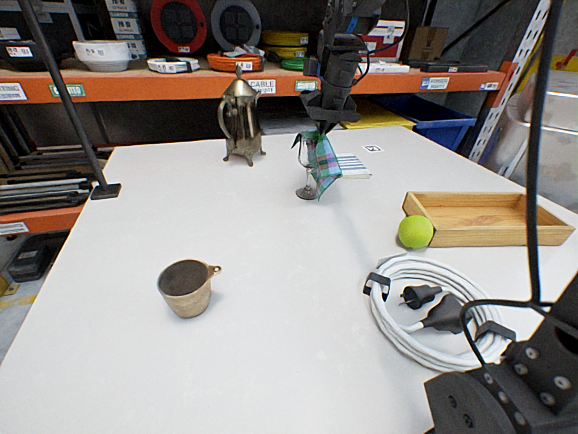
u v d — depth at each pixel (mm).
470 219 645
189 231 591
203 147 972
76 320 411
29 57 918
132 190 719
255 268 510
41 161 1517
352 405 333
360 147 1024
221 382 348
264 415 321
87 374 351
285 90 1120
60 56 995
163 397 333
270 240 576
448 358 349
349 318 430
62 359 365
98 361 364
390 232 612
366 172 847
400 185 792
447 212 667
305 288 476
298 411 326
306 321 423
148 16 1554
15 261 1335
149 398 331
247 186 757
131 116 1822
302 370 364
